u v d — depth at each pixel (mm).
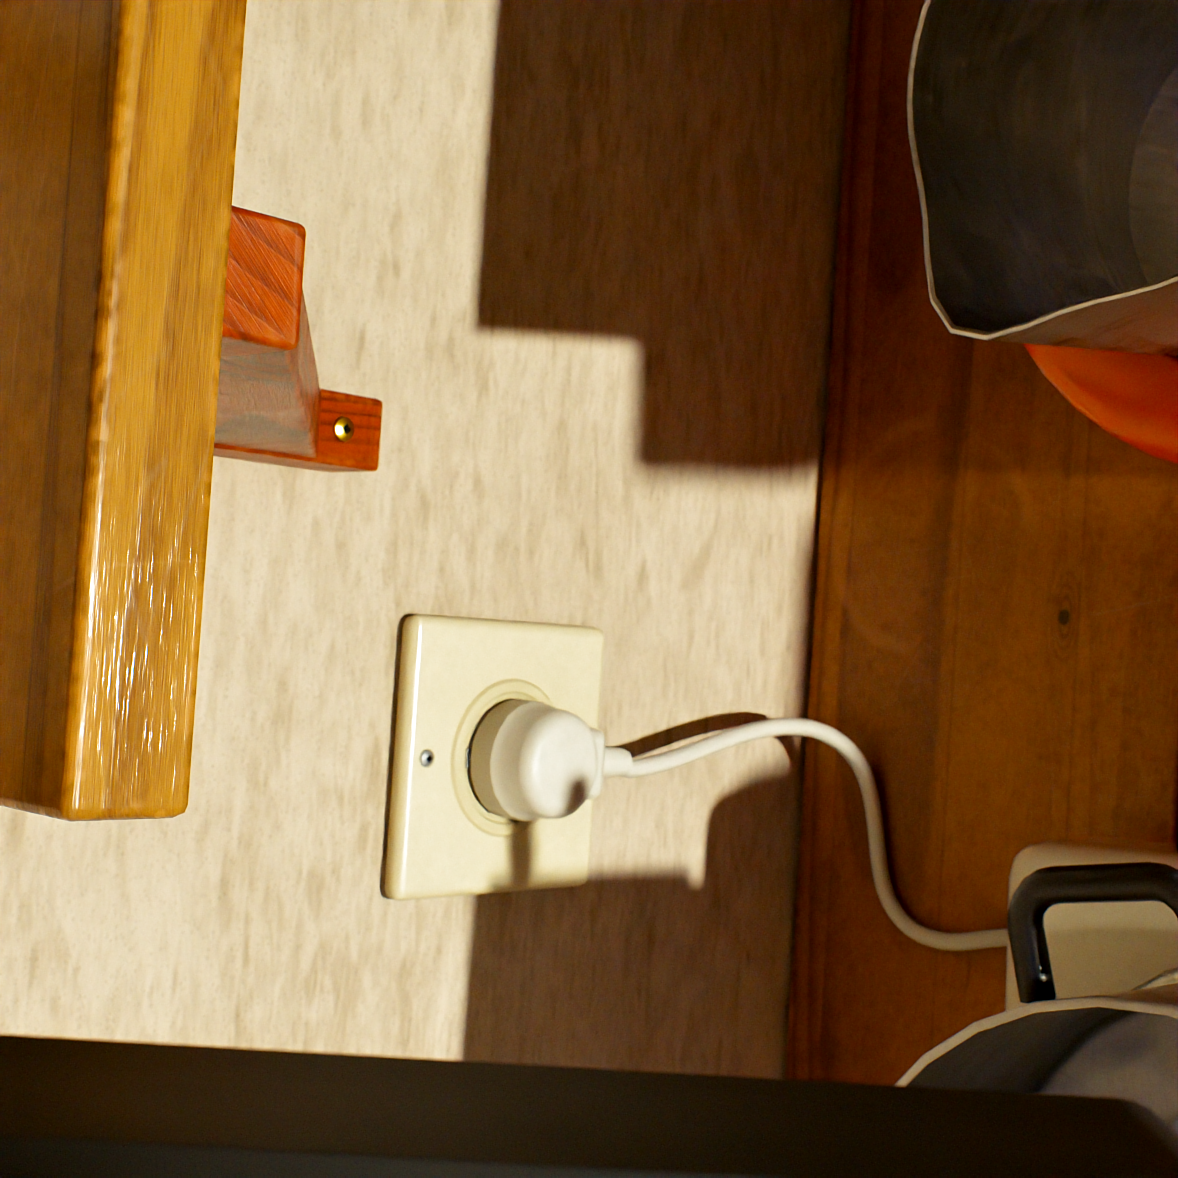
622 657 597
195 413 248
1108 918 516
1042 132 487
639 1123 120
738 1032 649
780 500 659
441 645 527
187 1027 475
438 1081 126
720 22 626
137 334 241
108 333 238
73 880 449
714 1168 111
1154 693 577
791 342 661
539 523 567
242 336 268
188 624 248
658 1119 121
